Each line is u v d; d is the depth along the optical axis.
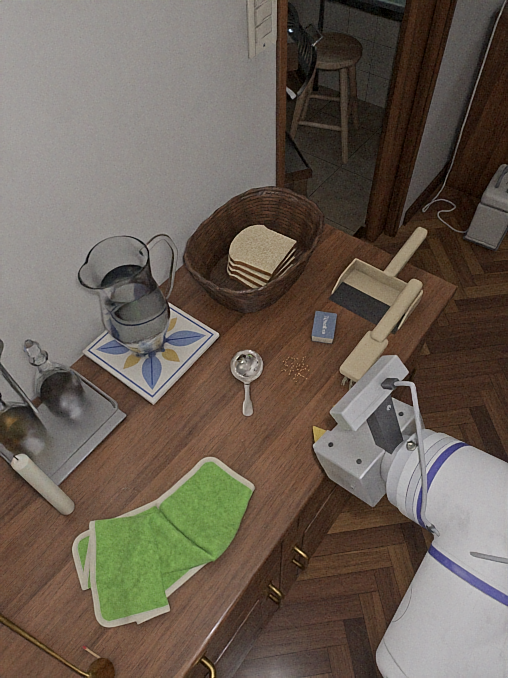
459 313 1.955
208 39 0.781
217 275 0.954
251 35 0.845
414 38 1.509
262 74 0.929
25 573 0.677
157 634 0.633
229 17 0.794
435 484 0.518
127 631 0.636
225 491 0.726
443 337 1.895
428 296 0.919
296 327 0.889
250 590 0.778
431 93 1.676
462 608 0.460
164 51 0.724
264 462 0.754
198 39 0.764
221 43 0.807
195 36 0.757
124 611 0.641
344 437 0.623
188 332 0.875
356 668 1.326
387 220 2.140
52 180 0.679
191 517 0.697
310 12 2.622
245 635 1.007
